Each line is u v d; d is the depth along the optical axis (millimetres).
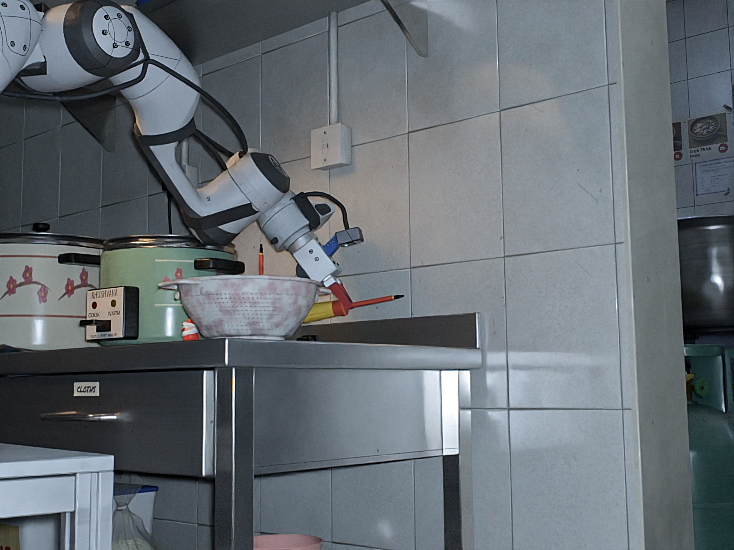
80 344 1837
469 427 1531
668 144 1543
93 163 2401
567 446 1443
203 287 1311
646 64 1505
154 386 1252
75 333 1832
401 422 1457
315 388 1321
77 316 1838
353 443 1370
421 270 1662
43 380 1440
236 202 1528
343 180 1807
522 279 1522
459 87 1640
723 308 2657
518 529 1488
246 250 1978
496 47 1595
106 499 961
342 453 1351
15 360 1478
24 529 1680
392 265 1708
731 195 3128
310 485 1797
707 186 6430
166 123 1412
